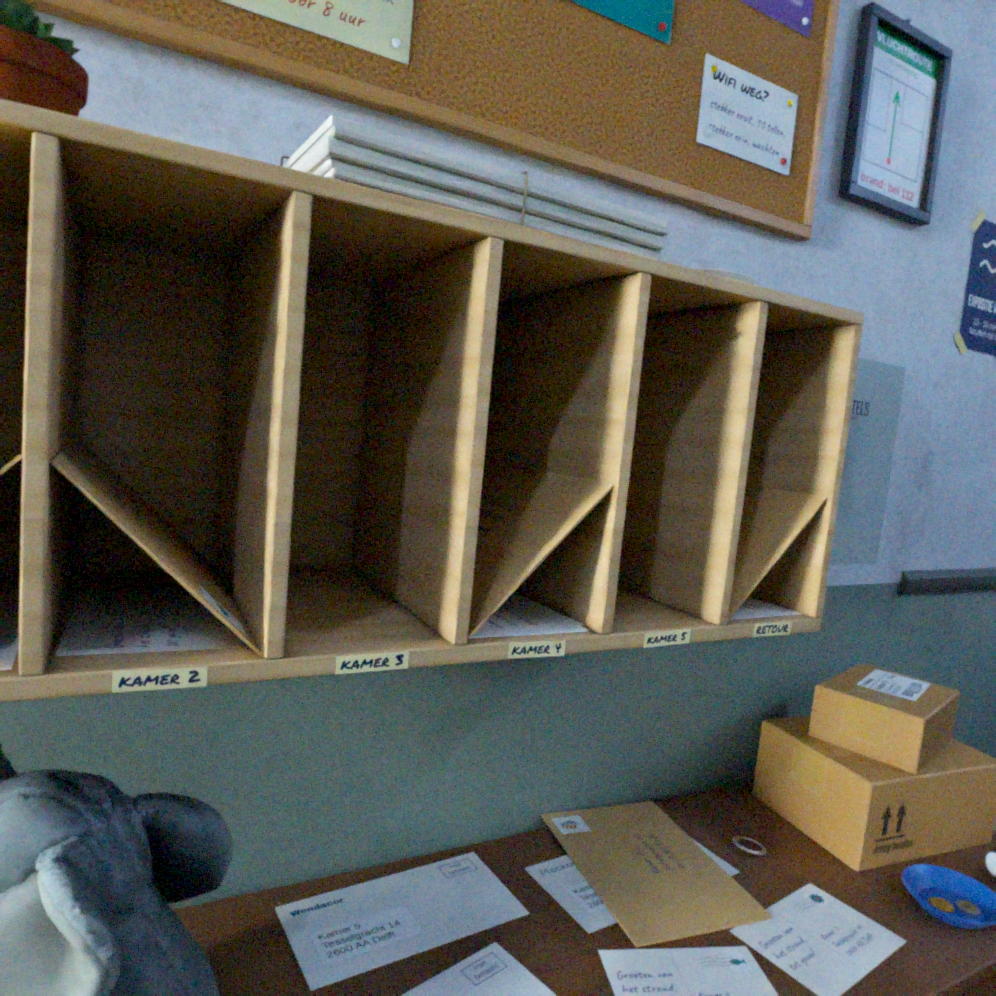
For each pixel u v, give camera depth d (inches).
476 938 25.79
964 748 36.42
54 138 13.71
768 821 35.84
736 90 33.30
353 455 27.20
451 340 20.21
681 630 23.49
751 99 33.81
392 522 23.99
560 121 29.23
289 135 24.83
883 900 30.09
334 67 24.77
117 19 21.41
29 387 14.09
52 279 14.03
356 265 23.62
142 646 17.10
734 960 25.75
